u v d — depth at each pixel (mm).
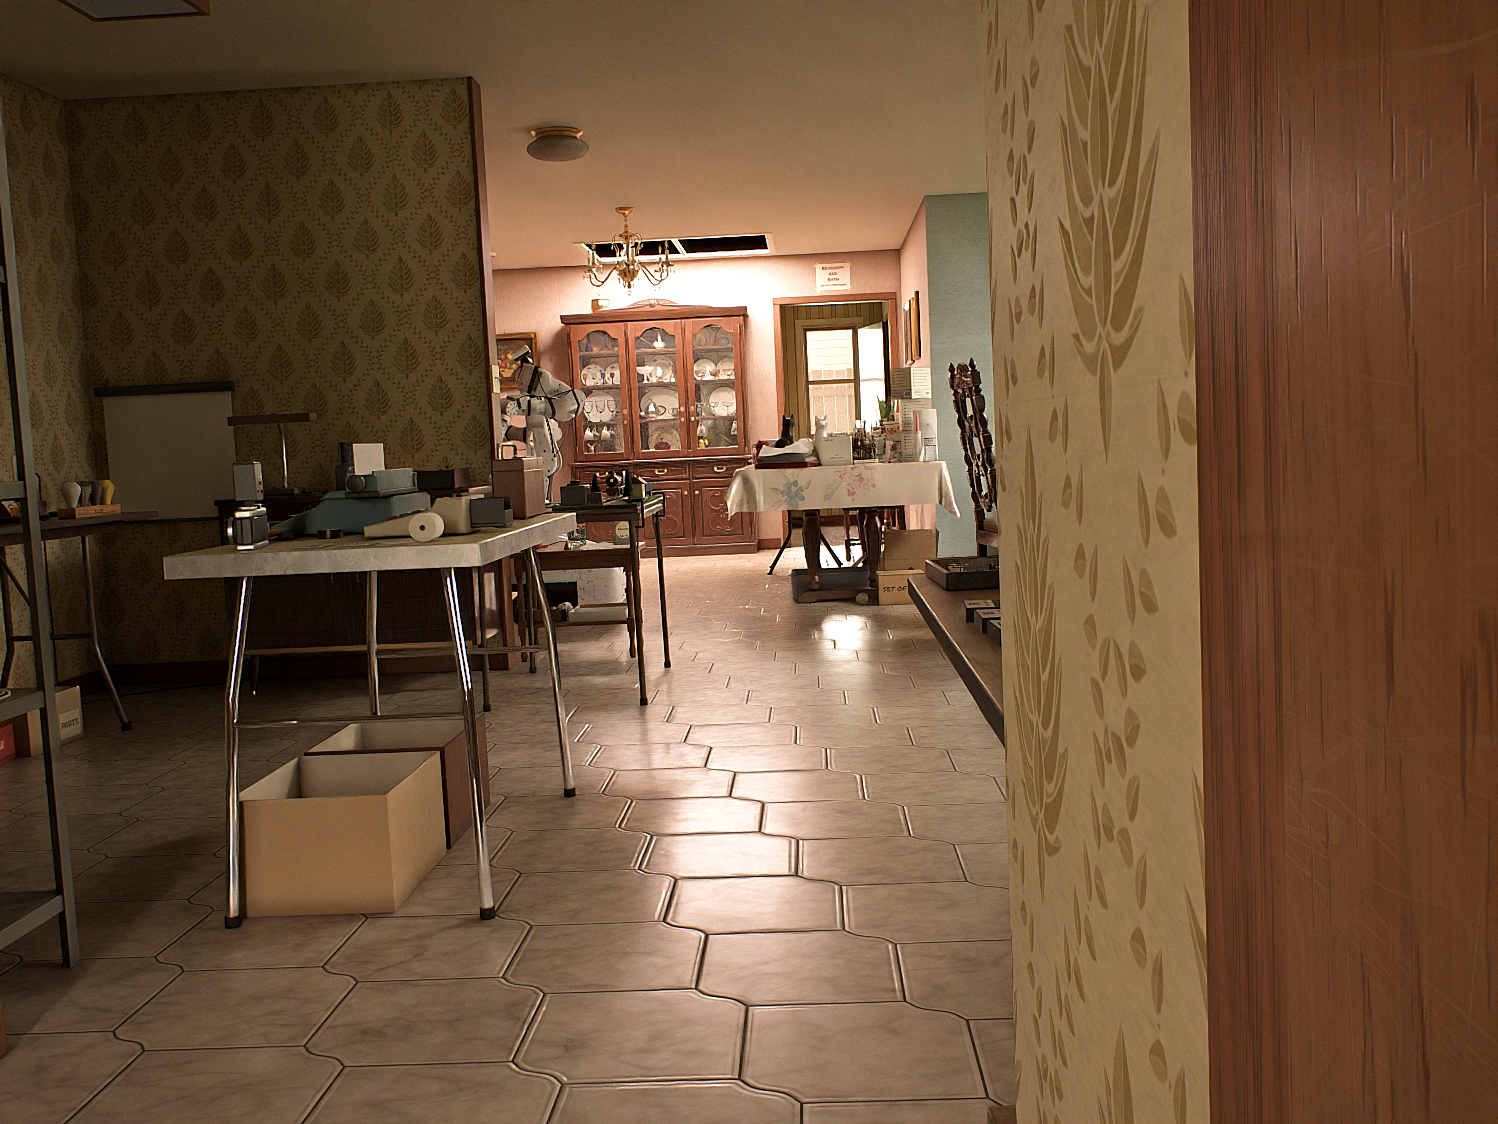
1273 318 191
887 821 3302
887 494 7450
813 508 7493
